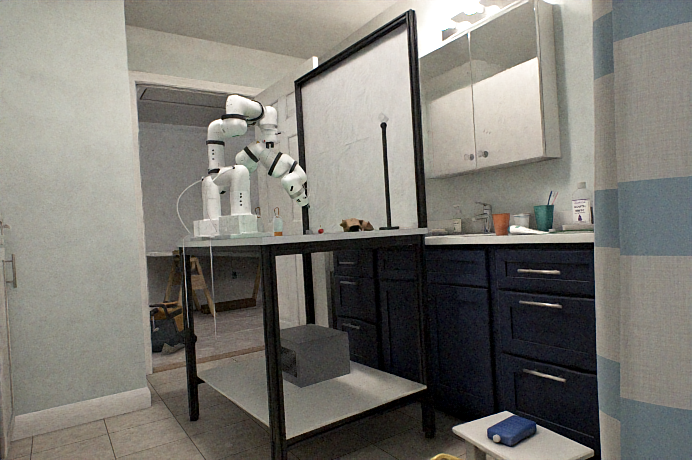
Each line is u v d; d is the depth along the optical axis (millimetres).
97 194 2365
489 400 1810
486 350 1810
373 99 2164
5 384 1881
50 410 2220
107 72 2407
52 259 2247
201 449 1928
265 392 1926
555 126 2055
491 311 1805
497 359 1792
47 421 2205
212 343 3895
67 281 2280
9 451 2016
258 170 3660
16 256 2166
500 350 1778
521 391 1690
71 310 2286
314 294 2971
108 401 2356
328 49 3684
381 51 2104
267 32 3315
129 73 3065
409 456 1766
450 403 2126
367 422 2104
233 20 3104
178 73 3262
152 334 3629
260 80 3620
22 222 2183
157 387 2793
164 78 3192
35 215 2213
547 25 2041
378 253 2380
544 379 1600
